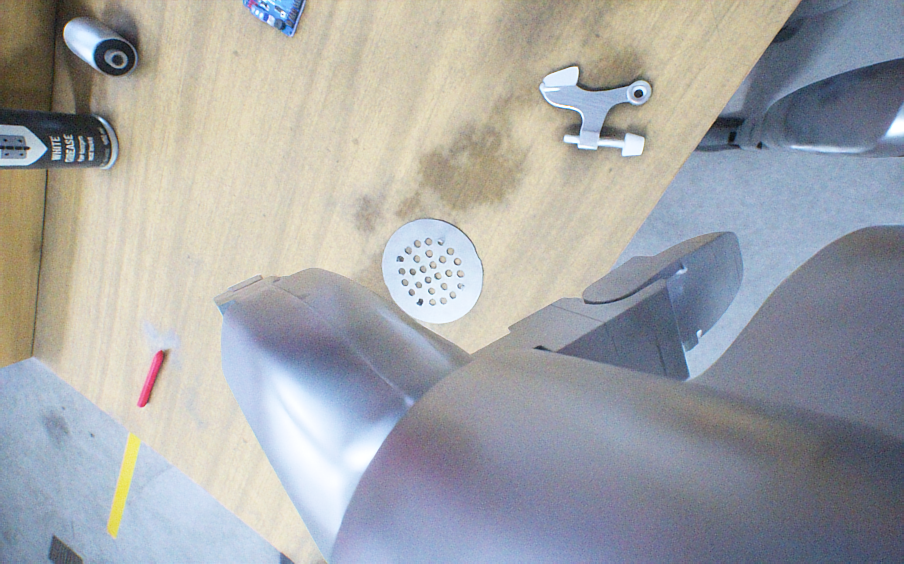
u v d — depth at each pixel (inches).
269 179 17.97
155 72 18.51
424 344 3.09
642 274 4.27
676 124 12.68
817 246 40.46
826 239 40.11
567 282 14.95
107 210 21.74
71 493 99.26
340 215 17.27
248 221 18.92
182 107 18.52
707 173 41.85
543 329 3.95
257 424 3.05
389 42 14.85
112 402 25.92
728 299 4.77
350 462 2.38
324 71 15.92
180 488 85.03
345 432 2.52
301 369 2.92
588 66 13.05
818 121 19.03
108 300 23.57
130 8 18.08
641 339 3.82
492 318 16.24
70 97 20.53
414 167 15.72
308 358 2.98
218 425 23.21
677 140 12.78
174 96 18.51
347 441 2.47
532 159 14.29
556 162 14.07
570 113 13.55
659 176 13.18
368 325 3.24
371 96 15.57
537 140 14.08
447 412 2.03
